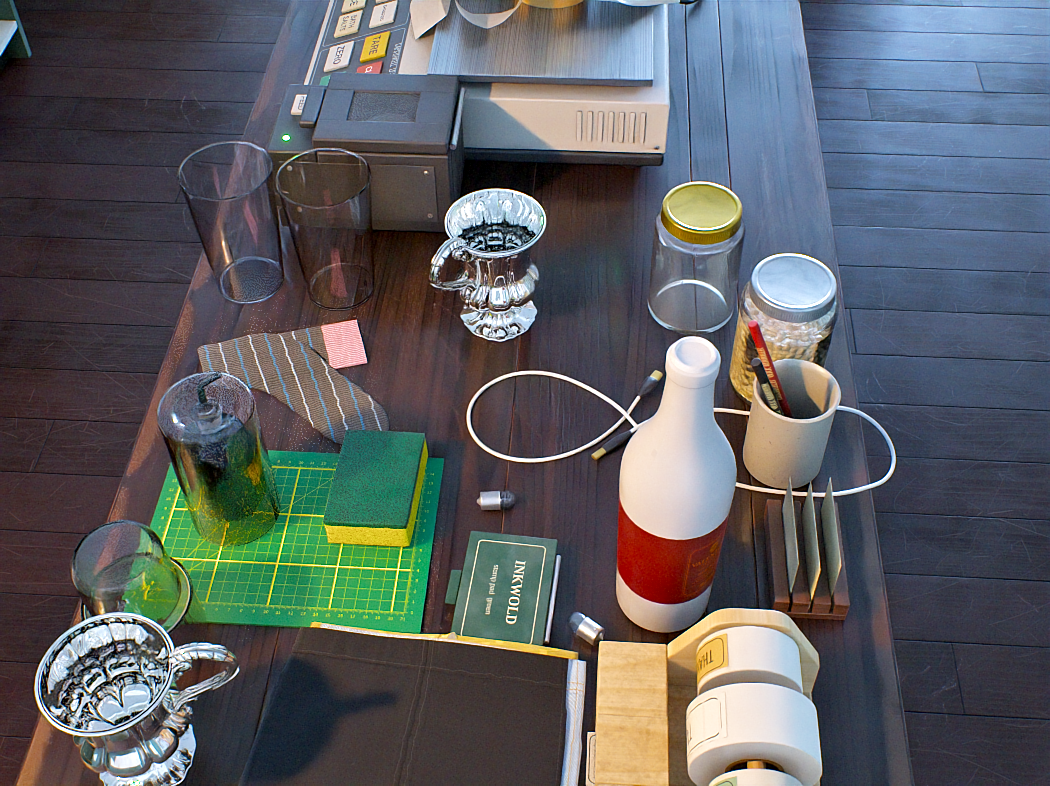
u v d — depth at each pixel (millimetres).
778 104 1454
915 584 2097
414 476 1053
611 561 1036
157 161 2889
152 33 3246
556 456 1106
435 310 1236
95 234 2722
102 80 3108
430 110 1242
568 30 1351
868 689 955
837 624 993
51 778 917
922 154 2864
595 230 1312
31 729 1946
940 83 3047
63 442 2331
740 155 1392
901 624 2047
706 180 1364
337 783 899
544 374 1174
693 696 940
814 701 949
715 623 881
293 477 1096
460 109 1257
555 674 947
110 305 2573
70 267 2652
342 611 1005
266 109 1463
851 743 926
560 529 1058
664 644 925
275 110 1461
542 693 941
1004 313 2519
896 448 2292
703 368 794
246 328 1223
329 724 929
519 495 1083
